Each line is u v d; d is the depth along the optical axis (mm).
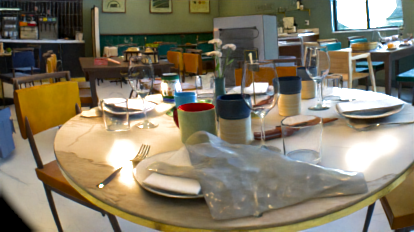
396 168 428
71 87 1122
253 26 2576
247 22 2600
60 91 1053
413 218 548
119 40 6468
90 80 2126
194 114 619
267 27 2655
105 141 600
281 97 868
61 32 5632
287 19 6027
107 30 6360
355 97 1020
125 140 628
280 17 6219
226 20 2664
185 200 376
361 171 446
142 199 361
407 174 421
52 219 867
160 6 7258
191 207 355
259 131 737
